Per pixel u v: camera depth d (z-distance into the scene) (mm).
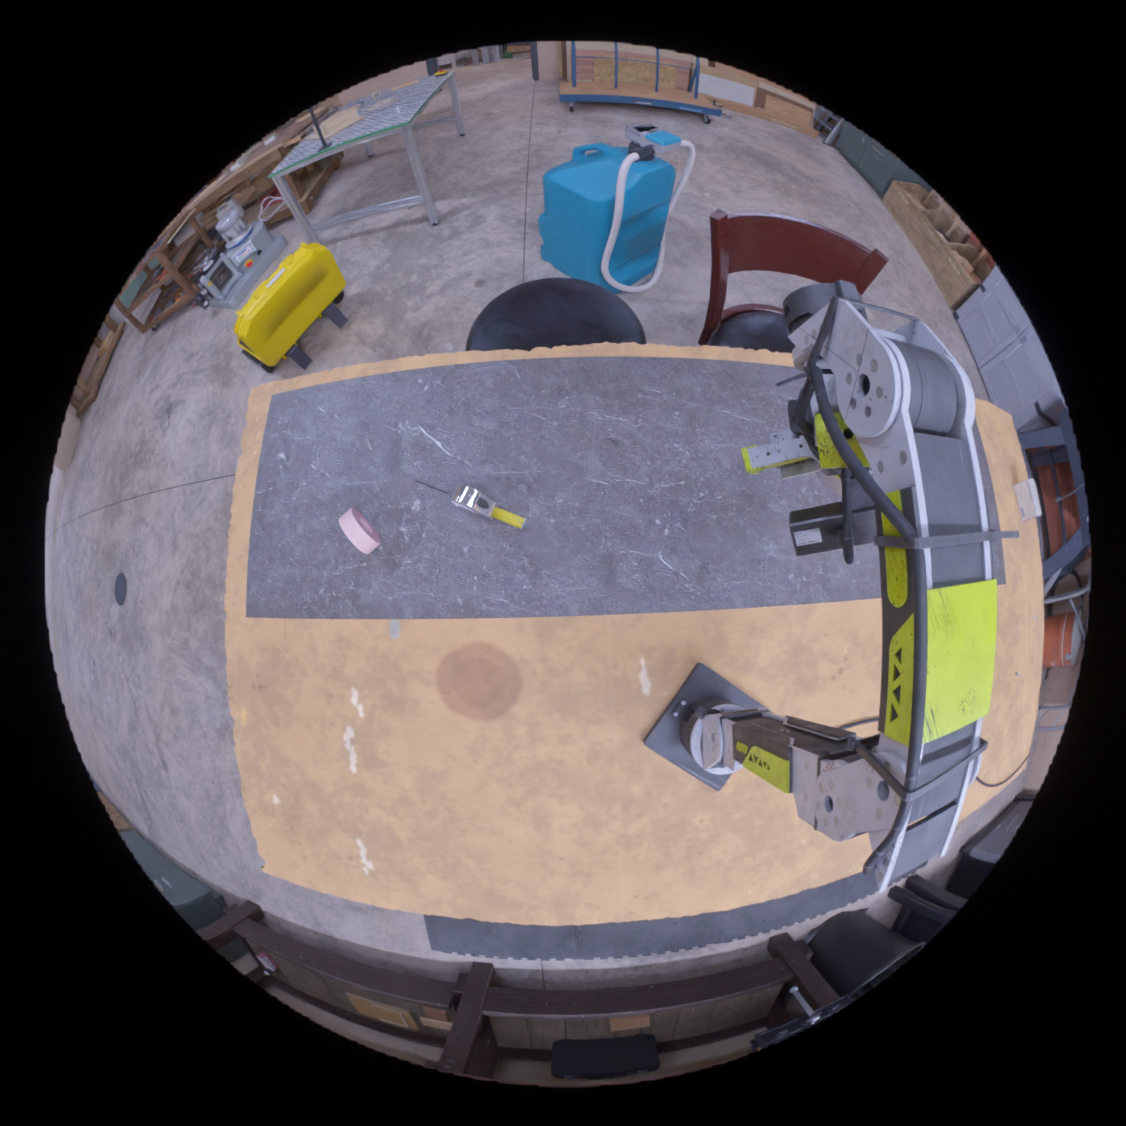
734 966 1328
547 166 1911
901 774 161
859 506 292
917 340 192
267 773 604
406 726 618
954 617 158
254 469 679
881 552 190
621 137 1973
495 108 2085
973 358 1745
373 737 615
